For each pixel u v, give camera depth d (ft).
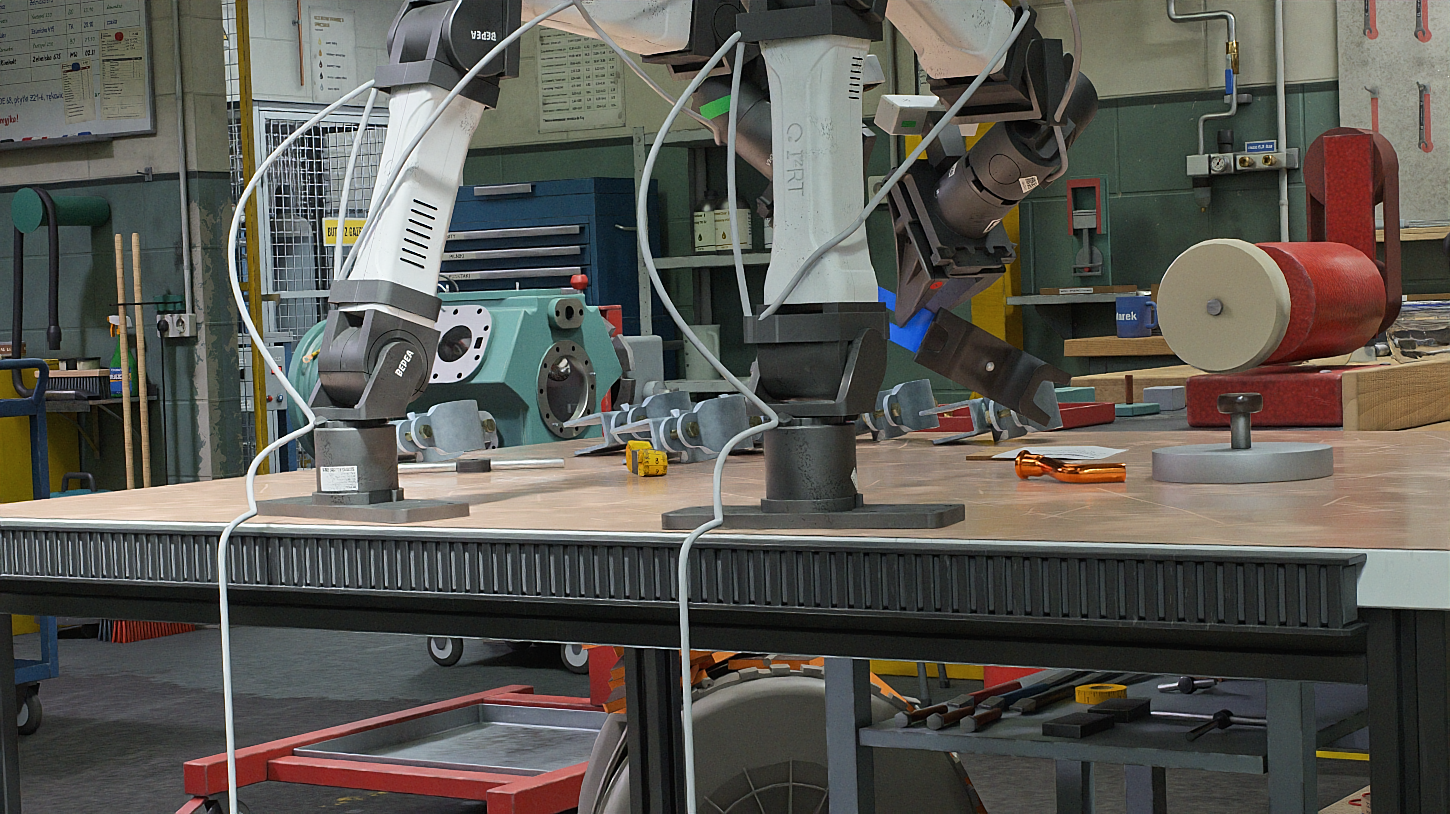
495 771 15.664
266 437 28.521
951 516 5.704
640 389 17.433
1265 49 21.302
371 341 6.478
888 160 23.276
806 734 11.295
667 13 7.073
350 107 36.695
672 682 9.930
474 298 15.866
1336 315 9.846
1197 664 5.149
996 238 6.838
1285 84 21.227
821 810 11.371
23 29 29.126
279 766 16.309
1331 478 6.574
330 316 6.636
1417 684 4.906
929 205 6.770
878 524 5.668
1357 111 20.854
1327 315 9.765
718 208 23.438
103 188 28.654
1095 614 5.119
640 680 9.920
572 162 25.172
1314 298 9.671
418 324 6.565
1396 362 12.316
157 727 21.610
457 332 15.744
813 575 5.479
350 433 6.474
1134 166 21.991
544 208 23.936
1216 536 5.227
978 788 17.651
